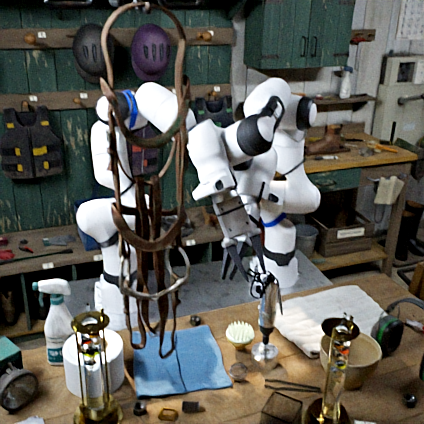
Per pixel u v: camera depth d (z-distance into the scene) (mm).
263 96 1450
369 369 1349
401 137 3657
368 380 1441
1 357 1295
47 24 2609
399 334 1536
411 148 3452
